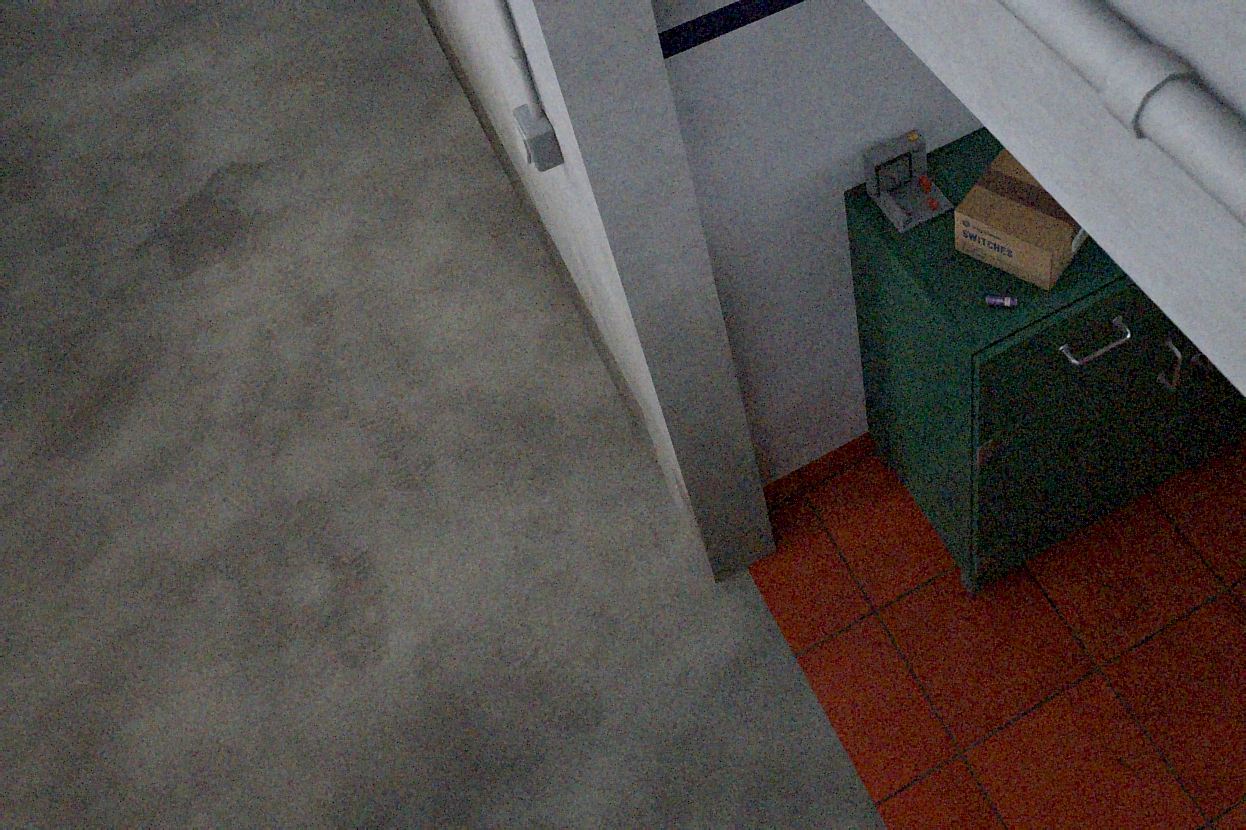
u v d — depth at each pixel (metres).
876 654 2.577
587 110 1.718
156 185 3.797
